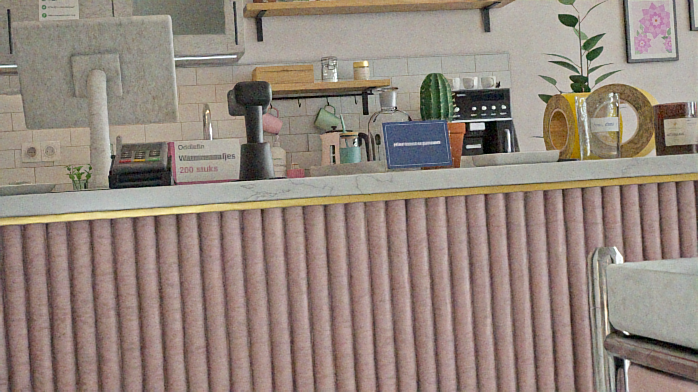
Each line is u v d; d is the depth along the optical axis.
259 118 2.143
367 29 5.320
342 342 1.863
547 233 1.932
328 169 2.265
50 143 5.056
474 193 1.900
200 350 1.824
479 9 5.412
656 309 0.580
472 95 4.887
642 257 1.963
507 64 5.424
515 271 1.915
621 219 1.957
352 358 1.869
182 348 1.823
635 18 5.523
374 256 1.874
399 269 1.879
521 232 1.915
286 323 1.850
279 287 1.846
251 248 1.839
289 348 1.852
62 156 5.074
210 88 5.186
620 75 5.530
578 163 1.909
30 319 1.785
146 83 2.167
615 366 0.649
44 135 5.061
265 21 5.240
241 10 4.889
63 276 1.789
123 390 1.813
